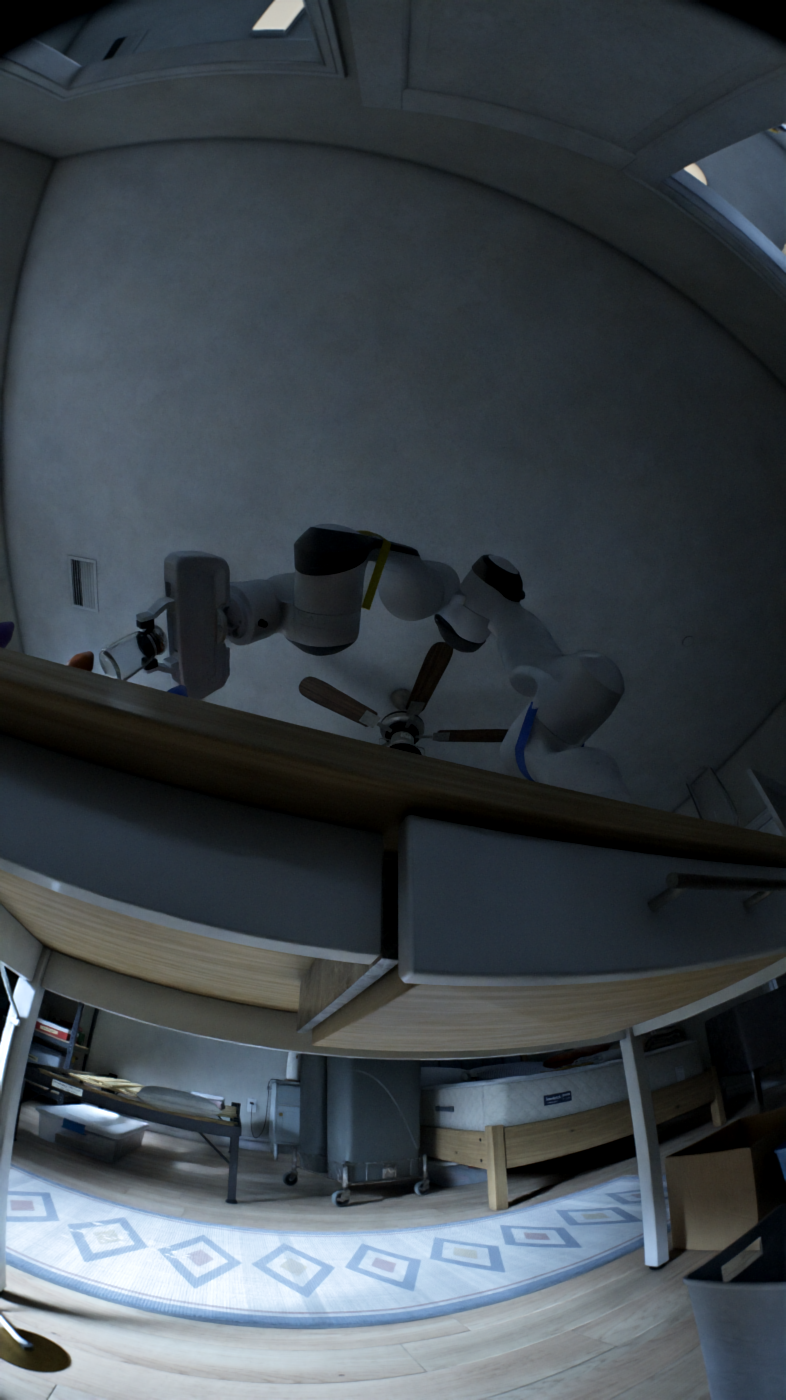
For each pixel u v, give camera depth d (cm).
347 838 24.1
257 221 94.3
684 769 335.4
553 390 154.4
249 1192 114.7
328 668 262.5
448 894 20.4
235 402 155.8
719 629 239.4
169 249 96.1
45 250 74.1
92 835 18.3
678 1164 56.7
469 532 205.7
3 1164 24.9
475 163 70.2
